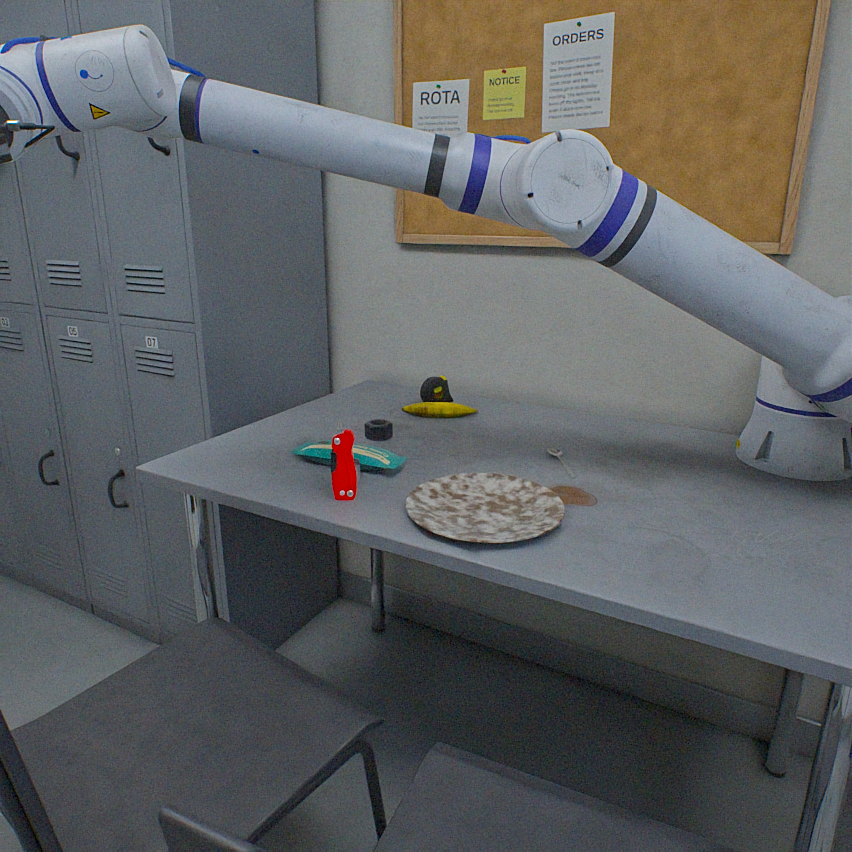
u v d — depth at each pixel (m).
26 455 1.915
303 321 1.727
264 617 1.761
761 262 0.871
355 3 1.559
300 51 1.572
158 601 1.772
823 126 1.180
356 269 1.750
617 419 1.465
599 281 1.446
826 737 0.748
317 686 1.033
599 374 1.499
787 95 1.183
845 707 0.725
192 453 1.240
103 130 1.418
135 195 1.421
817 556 0.878
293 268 1.662
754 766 1.450
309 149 0.914
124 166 1.414
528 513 0.986
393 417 1.468
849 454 1.141
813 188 1.211
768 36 1.175
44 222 1.598
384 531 0.938
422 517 0.951
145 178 1.393
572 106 1.366
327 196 1.736
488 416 1.480
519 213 0.859
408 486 1.094
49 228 1.595
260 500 1.037
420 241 1.612
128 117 0.788
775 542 0.915
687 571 0.838
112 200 1.460
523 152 0.829
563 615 1.709
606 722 1.573
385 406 1.552
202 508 1.213
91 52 0.738
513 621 1.792
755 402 1.221
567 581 0.813
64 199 1.540
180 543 1.659
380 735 1.529
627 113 1.320
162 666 1.081
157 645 1.842
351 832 1.289
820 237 1.226
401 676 1.724
